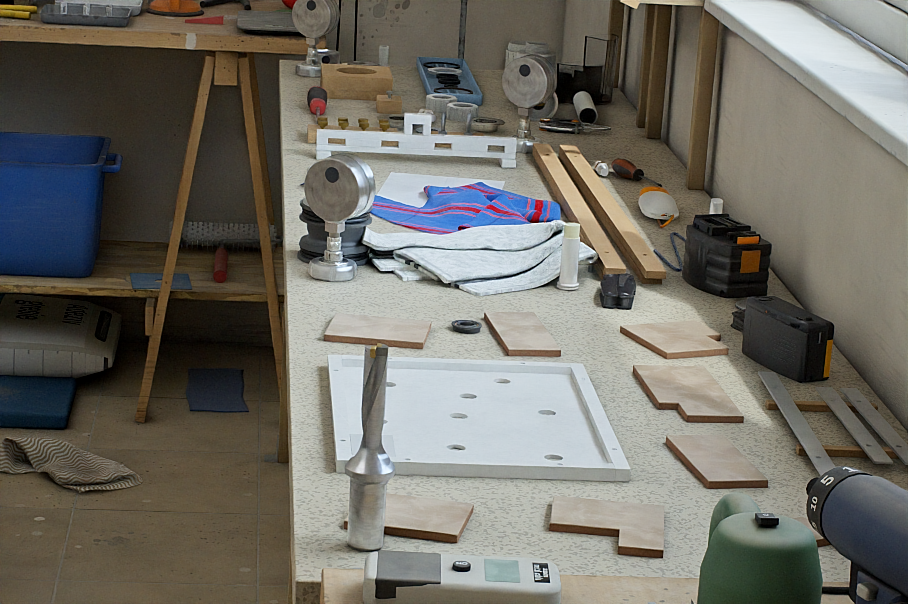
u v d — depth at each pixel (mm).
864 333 2483
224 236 4871
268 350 5113
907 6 2691
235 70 4375
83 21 4340
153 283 4606
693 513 2007
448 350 2451
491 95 3993
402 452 2106
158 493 4188
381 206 3089
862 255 2503
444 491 2023
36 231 4574
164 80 4962
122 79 4955
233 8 4691
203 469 4328
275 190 5047
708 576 1578
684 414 2268
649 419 2260
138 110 4976
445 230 2977
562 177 3261
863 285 2495
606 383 2369
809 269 2736
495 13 4979
